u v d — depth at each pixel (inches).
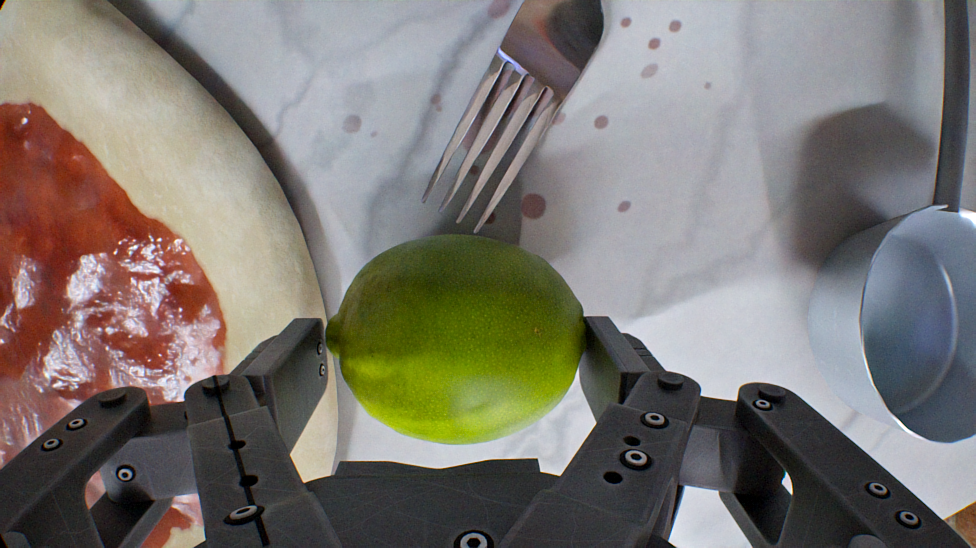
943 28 5.61
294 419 4.34
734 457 3.49
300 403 4.51
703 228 6.18
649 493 2.26
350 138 5.86
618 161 5.98
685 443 3.10
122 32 5.02
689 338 6.51
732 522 7.21
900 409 6.02
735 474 3.52
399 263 4.55
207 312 6.10
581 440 6.82
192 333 6.19
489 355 4.19
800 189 6.08
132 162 5.61
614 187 6.05
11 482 2.25
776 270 6.32
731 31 5.65
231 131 5.46
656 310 6.41
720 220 6.16
